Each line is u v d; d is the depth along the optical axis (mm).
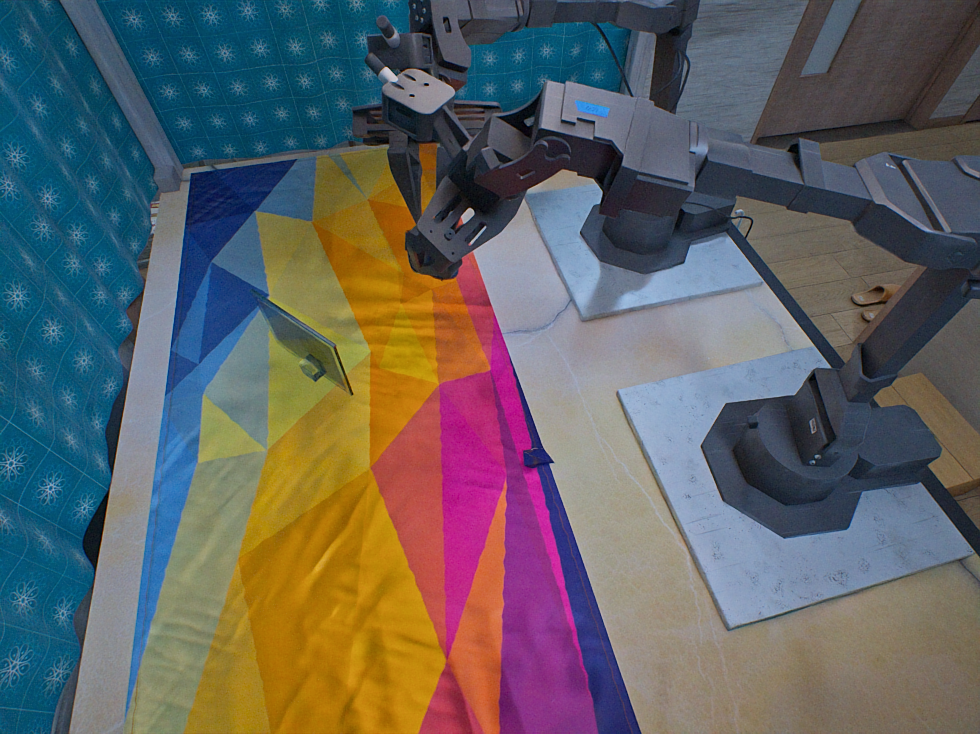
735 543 689
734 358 883
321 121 1177
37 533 605
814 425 645
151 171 1110
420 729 579
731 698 600
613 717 588
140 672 608
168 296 952
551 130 361
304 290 963
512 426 802
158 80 1051
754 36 2201
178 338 895
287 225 1068
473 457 771
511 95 1247
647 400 817
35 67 786
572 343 899
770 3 2109
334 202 1112
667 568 683
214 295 953
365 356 877
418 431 795
